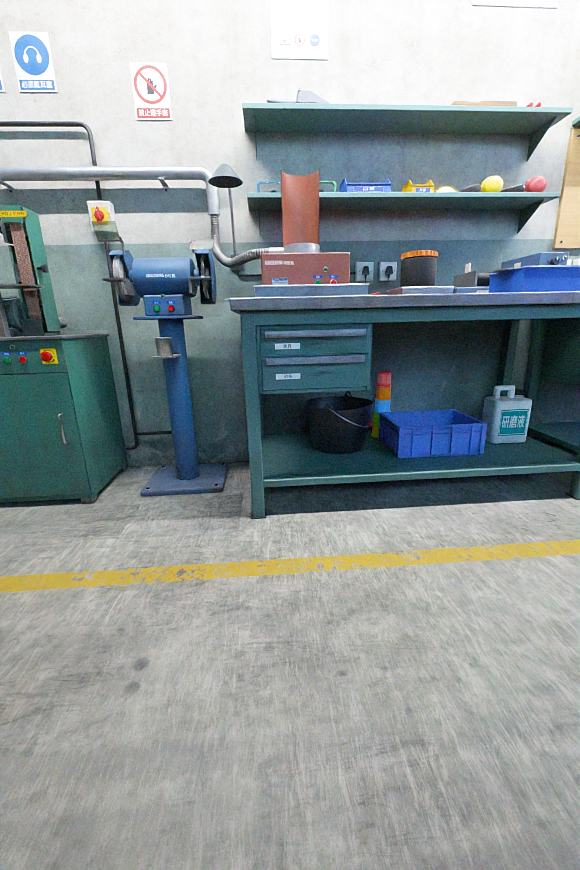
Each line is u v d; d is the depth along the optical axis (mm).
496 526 1395
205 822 579
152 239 1783
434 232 1864
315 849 546
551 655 853
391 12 1598
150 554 1278
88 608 1036
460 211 1844
